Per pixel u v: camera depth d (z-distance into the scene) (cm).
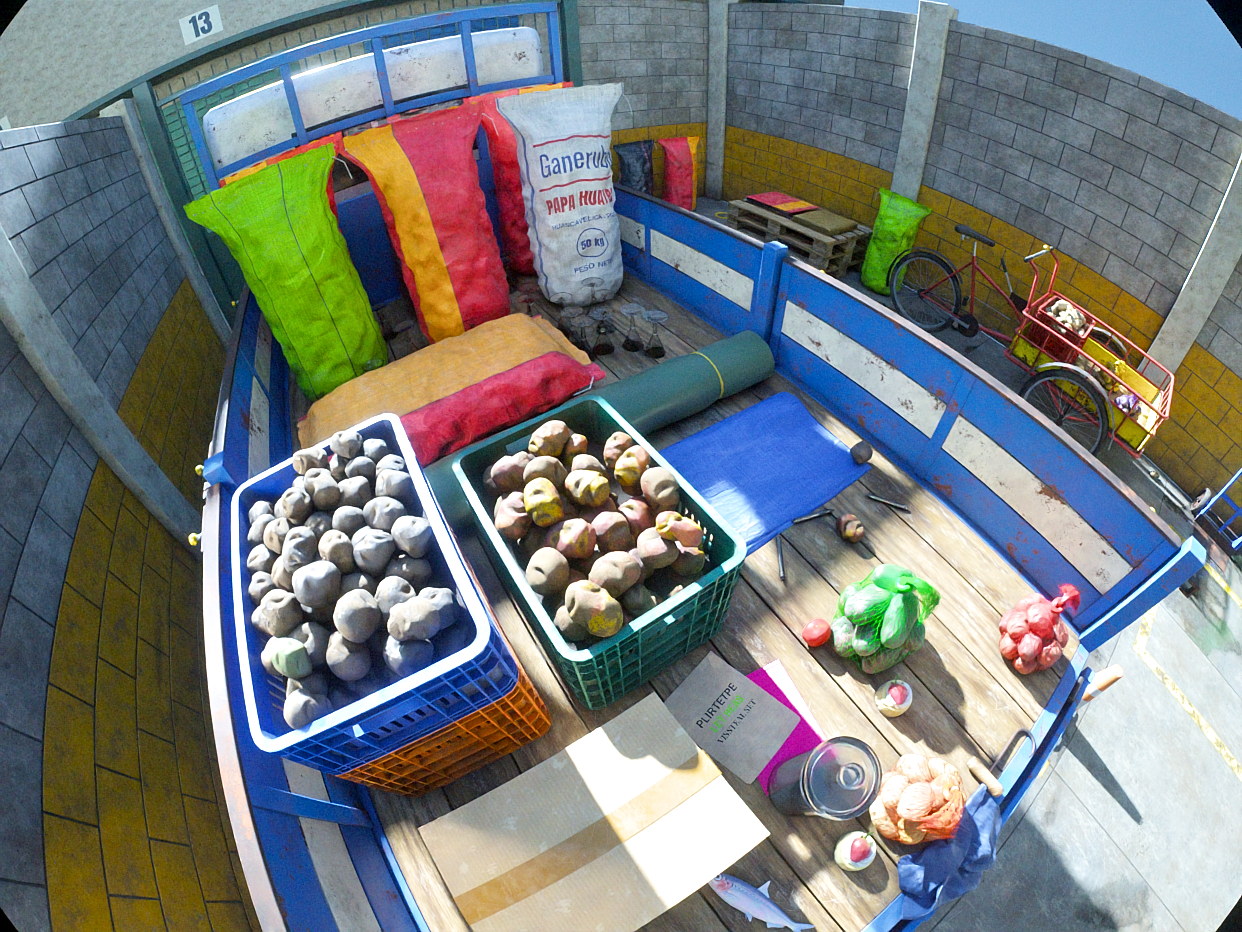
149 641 129.1
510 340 148.0
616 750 67.0
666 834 57.9
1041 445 87.6
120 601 120.8
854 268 408.4
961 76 236.0
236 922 84.9
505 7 150.1
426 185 130.7
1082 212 214.4
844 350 133.8
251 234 108.2
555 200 159.1
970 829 64.7
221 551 74.2
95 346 145.4
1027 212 254.0
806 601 105.0
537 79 183.5
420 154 127.1
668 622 77.9
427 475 116.0
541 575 75.9
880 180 356.1
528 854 56.2
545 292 196.4
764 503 124.3
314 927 38.4
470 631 62.9
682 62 418.4
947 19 211.5
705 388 140.0
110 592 116.7
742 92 426.1
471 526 124.2
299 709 46.2
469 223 145.6
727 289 167.8
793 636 99.7
